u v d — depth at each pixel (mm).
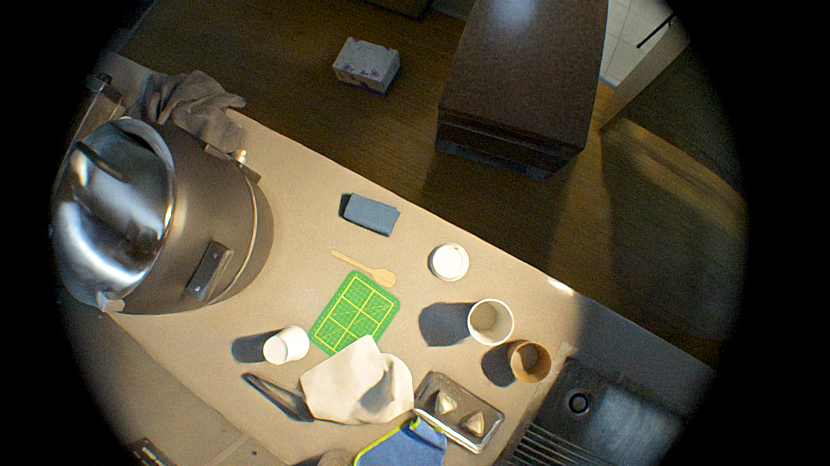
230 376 640
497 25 1240
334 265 658
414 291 635
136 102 778
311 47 1817
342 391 596
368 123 1700
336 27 1825
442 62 1721
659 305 1415
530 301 611
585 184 1543
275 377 632
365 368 610
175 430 510
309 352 634
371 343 619
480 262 632
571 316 599
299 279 660
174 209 382
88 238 353
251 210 539
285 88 1786
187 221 399
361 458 589
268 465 567
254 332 651
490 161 1574
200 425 563
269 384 631
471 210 1575
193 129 708
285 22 1870
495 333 564
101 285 357
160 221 368
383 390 577
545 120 1156
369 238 660
